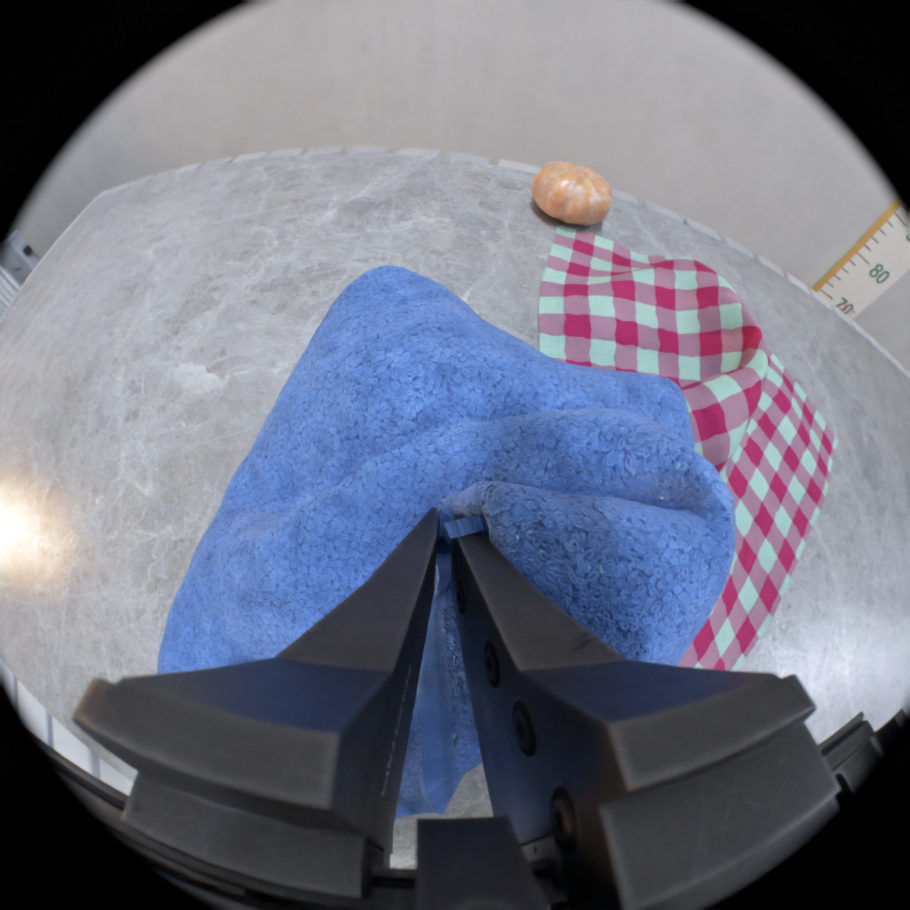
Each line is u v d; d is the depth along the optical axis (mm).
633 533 68
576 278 201
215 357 167
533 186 208
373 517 103
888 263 244
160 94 207
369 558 105
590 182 190
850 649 137
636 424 86
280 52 205
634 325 182
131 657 112
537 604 57
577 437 88
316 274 191
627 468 84
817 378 210
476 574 66
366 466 102
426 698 86
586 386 110
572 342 183
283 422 120
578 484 91
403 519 106
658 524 69
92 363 160
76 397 151
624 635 66
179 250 197
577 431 88
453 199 226
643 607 65
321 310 181
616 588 66
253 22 155
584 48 196
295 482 123
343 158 246
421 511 106
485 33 198
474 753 80
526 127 307
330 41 203
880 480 186
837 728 117
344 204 218
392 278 120
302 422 116
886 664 131
